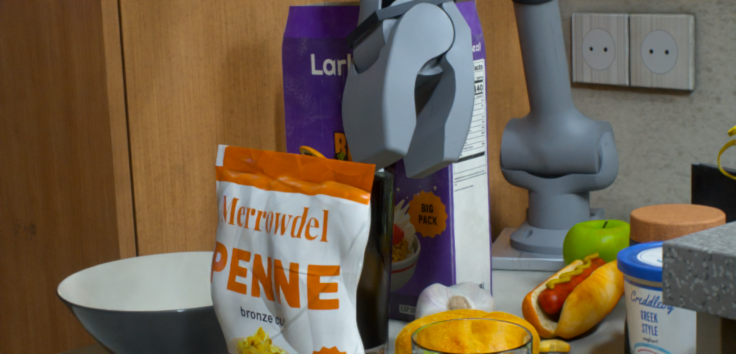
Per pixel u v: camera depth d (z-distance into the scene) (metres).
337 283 0.801
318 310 0.803
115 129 1.249
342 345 0.804
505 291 1.307
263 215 0.839
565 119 1.379
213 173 1.322
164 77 1.275
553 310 1.125
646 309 0.948
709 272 0.745
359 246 0.790
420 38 0.993
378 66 0.993
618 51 1.525
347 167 0.806
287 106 1.271
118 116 1.249
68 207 1.337
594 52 1.553
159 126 1.277
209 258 1.163
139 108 1.261
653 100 1.507
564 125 1.379
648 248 0.998
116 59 1.241
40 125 1.360
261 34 1.341
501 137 1.573
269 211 0.833
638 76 1.508
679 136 1.486
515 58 1.574
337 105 1.230
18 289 1.460
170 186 1.292
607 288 1.166
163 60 1.272
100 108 1.255
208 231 1.325
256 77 1.342
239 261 0.855
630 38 1.509
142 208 1.275
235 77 1.326
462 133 0.995
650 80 1.496
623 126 1.546
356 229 0.787
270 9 1.344
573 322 1.118
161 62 1.271
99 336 1.029
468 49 1.008
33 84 1.359
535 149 1.396
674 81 1.470
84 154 1.294
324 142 1.248
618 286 1.200
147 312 0.984
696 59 1.454
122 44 1.245
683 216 1.050
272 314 0.834
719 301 0.742
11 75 1.397
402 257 1.210
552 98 1.369
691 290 0.756
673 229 1.031
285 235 0.815
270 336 0.834
